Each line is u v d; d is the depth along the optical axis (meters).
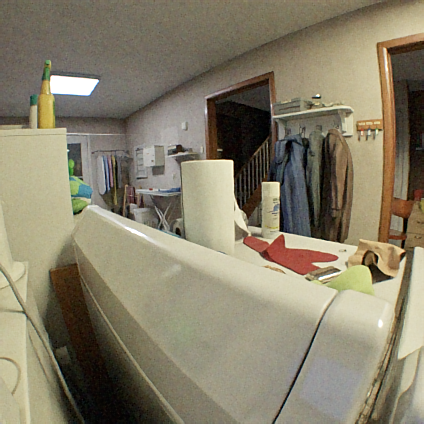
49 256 0.605
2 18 0.827
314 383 0.099
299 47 1.661
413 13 0.982
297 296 0.139
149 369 0.233
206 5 1.340
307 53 1.624
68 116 3.847
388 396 0.132
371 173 1.452
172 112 3.227
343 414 0.082
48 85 0.652
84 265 0.465
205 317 0.172
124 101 3.491
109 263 0.328
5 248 0.341
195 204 0.571
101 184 4.243
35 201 0.566
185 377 0.159
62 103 3.079
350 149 1.542
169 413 0.214
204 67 2.460
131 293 0.254
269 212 0.799
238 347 0.142
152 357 0.212
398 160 2.623
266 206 0.801
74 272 0.642
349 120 1.487
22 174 0.533
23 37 1.320
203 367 0.150
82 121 4.056
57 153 0.594
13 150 0.507
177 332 0.182
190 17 1.479
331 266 0.515
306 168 1.610
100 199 4.530
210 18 1.504
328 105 1.467
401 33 1.076
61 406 0.291
